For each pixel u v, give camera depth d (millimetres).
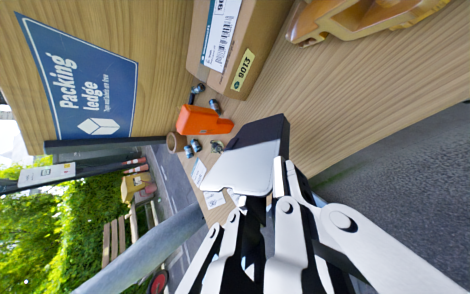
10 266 8852
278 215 60
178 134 517
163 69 397
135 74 372
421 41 164
